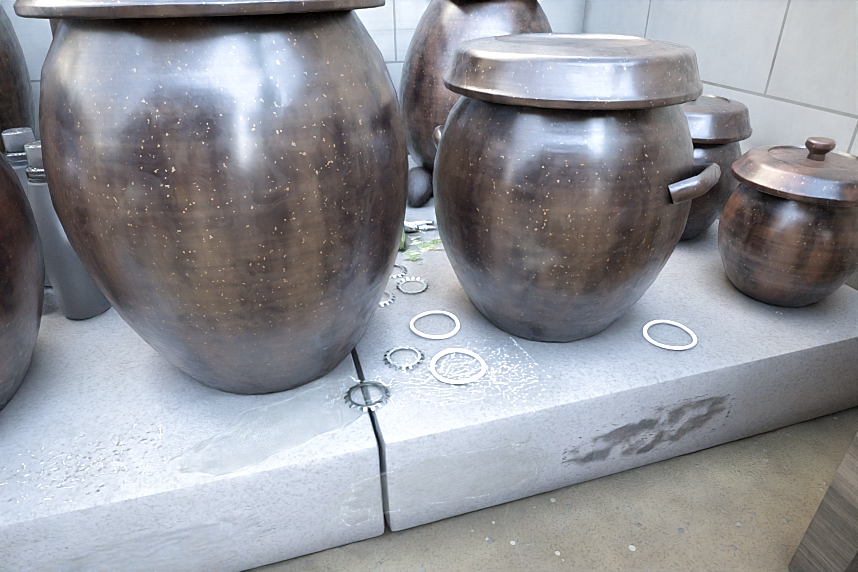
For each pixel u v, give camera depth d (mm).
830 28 883
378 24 1397
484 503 674
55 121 456
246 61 434
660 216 595
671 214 606
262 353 560
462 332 761
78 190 461
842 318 786
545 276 619
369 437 586
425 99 1086
